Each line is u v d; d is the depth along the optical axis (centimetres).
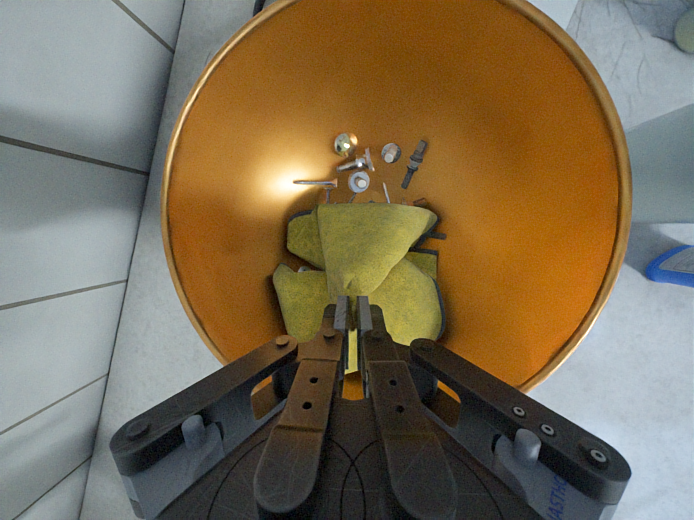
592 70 11.7
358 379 18.6
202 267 17.8
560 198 15.0
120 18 19.8
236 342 17.6
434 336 18.3
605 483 5.5
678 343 21.4
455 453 6.1
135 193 25.9
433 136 19.4
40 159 18.1
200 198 17.5
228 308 18.4
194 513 5.1
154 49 23.0
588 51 19.8
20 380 21.7
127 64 21.3
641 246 20.9
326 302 19.1
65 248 21.5
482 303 18.6
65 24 17.0
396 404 6.8
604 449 5.9
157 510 5.7
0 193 16.8
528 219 16.8
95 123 20.6
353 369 16.4
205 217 18.0
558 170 14.7
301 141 20.5
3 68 15.2
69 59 17.8
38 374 22.9
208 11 23.4
